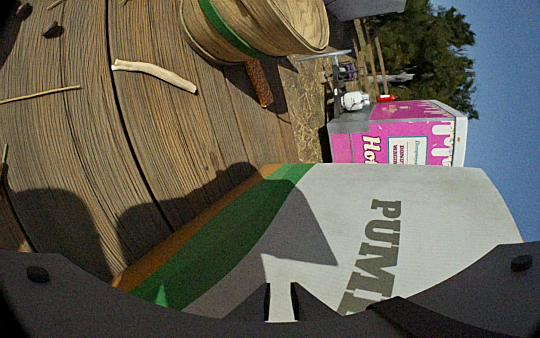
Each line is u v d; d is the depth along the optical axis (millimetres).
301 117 2481
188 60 259
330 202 229
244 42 212
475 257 81
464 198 146
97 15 111
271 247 181
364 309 93
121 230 174
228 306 119
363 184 246
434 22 6506
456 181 178
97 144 153
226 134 338
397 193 203
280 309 111
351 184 255
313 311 52
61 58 88
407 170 244
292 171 354
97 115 150
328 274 133
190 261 178
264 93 408
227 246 195
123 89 177
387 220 168
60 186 107
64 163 114
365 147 2372
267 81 440
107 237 155
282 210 241
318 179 296
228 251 187
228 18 177
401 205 181
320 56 210
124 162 186
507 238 70
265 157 436
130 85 185
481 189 142
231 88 344
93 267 127
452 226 123
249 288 135
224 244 199
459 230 115
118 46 156
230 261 171
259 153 418
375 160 2361
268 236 198
